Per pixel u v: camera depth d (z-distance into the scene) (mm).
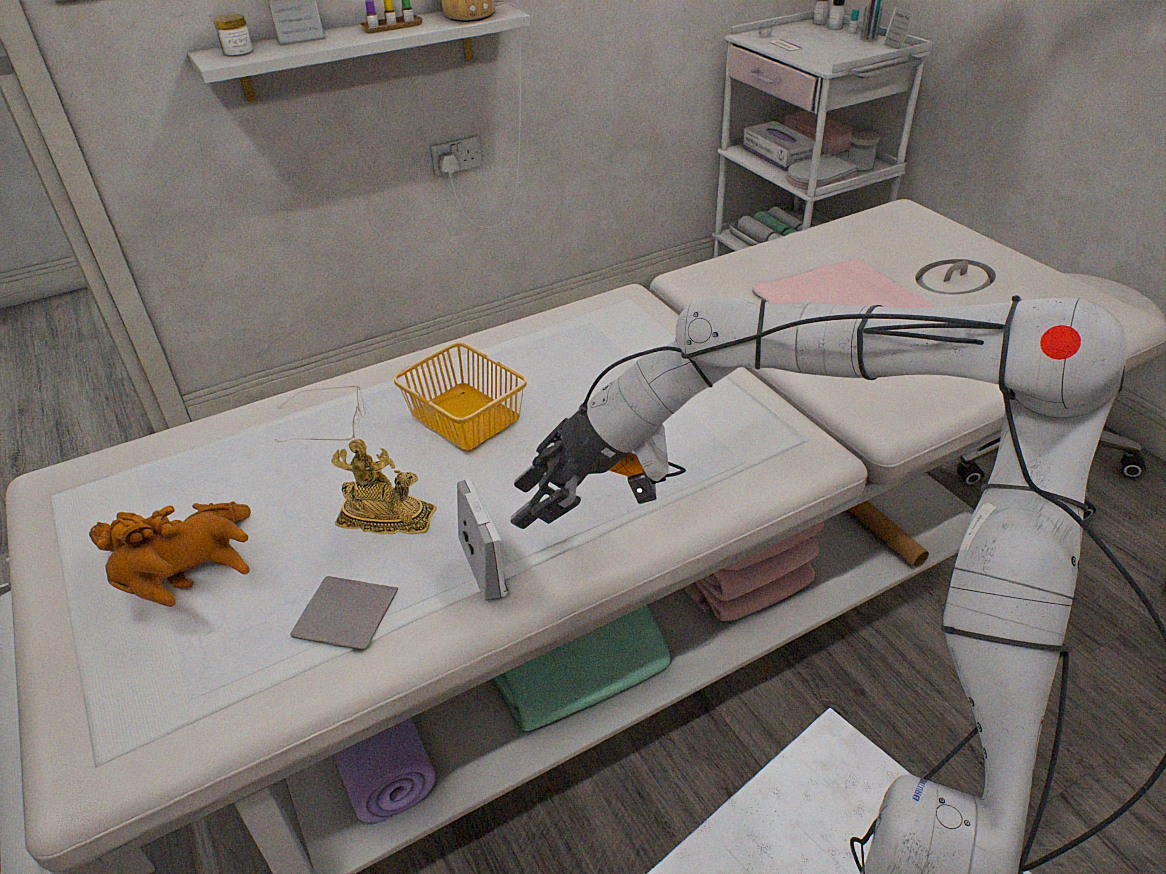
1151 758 1677
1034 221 2450
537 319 1609
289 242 2391
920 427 1337
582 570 1130
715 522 1192
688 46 2680
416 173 2465
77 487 1283
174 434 1374
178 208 2203
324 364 2635
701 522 1192
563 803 1638
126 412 2622
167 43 2000
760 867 997
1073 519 727
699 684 1533
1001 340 726
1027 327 718
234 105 2138
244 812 1038
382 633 1060
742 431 1340
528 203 2699
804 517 1252
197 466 1310
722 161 2883
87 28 1912
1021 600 697
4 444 2519
